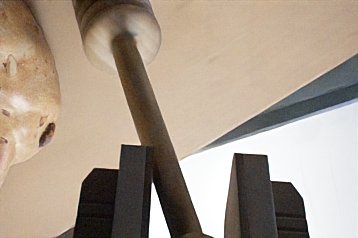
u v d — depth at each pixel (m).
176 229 0.174
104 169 0.181
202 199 0.550
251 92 0.281
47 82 0.239
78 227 0.166
